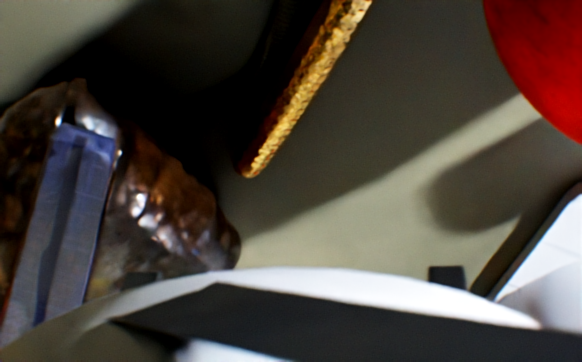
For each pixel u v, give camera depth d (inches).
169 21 10.02
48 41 10.26
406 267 12.04
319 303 3.03
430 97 10.41
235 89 10.31
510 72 8.05
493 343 2.38
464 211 11.40
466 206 11.35
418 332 2.58
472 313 3.46
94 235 9.69
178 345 3.12
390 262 12.00
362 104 10.53
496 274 12.02
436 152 10.88
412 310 2.76
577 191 10.91
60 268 10.03
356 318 2.81
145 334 3.22
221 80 10.45
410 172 11.08
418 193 11.27
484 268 11.97
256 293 3.29
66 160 9.09
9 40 10.28
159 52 10.27
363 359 2.48
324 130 10.79
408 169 11.06
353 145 10.89
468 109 10.47
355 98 10.49
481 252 11.80
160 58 10.32
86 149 8.99
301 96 9.70
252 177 10.76
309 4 9.79
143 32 10.12
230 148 11.04
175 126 10.63
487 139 10.71
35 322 10.62
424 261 11.95
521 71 7.74
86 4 9.94
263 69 10.07
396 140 10.81
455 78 10.23
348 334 2.69
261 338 2.82
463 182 11.12
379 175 11.14
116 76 10.50
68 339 3.37
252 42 10.12
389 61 10.16
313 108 10.61
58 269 10.04
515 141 10.70
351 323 2.78
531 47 7.42
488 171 11.00
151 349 3.13
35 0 9.94
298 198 11.44
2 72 10.55
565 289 11.29
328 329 2.77
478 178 11.07
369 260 12.00
